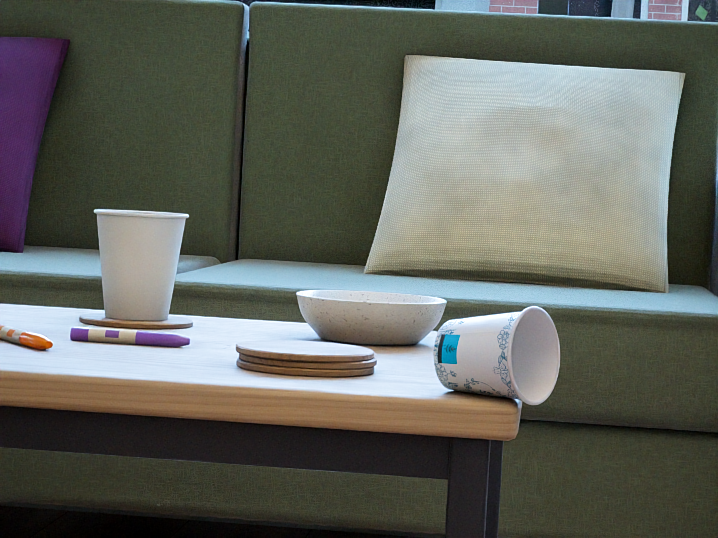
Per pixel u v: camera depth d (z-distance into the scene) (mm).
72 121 2689
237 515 2088
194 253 2679
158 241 1499
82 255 2473
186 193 2676
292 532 2847
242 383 1150
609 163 2420
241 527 2864
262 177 2662
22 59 2620
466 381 1145
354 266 2577
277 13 2647
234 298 2058
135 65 2677
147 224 1492
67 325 1482
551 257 2358
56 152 2693
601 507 2040
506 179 2408
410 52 2632
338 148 2649
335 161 2650
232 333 1491
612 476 2037
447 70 2565
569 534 2045
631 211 2383
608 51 2600
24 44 2646
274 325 1589
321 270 2424
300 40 2648
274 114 2656
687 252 2600
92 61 2683
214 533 2806
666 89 2529
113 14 2675
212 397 1140
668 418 2014
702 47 2585
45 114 2601
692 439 2027
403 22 2629
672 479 2030
